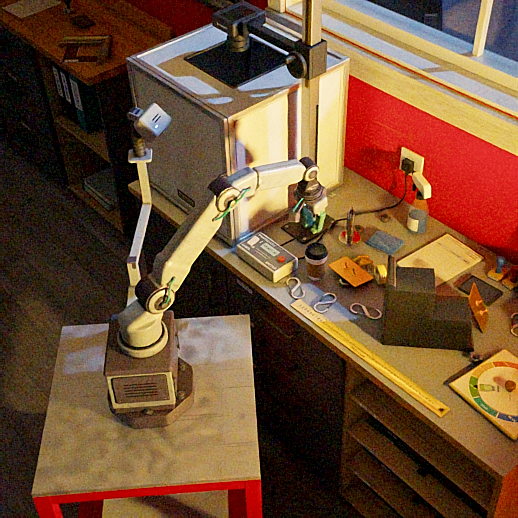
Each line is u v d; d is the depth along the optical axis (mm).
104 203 3738
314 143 2329
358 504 2596
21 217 3900
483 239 2441
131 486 1994
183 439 2083
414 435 2188
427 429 2202
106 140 3306
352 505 2611
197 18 3069
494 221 2373
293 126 2389
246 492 2041
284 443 2752
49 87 3559
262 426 2949
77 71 3113
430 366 2106
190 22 3118
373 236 2462
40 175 4150
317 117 2268
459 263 2383
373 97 2521
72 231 3811
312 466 2662
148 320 1976
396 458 2329
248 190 1917
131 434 2101
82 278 3567
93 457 2055
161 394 2042
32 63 3468
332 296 2306
